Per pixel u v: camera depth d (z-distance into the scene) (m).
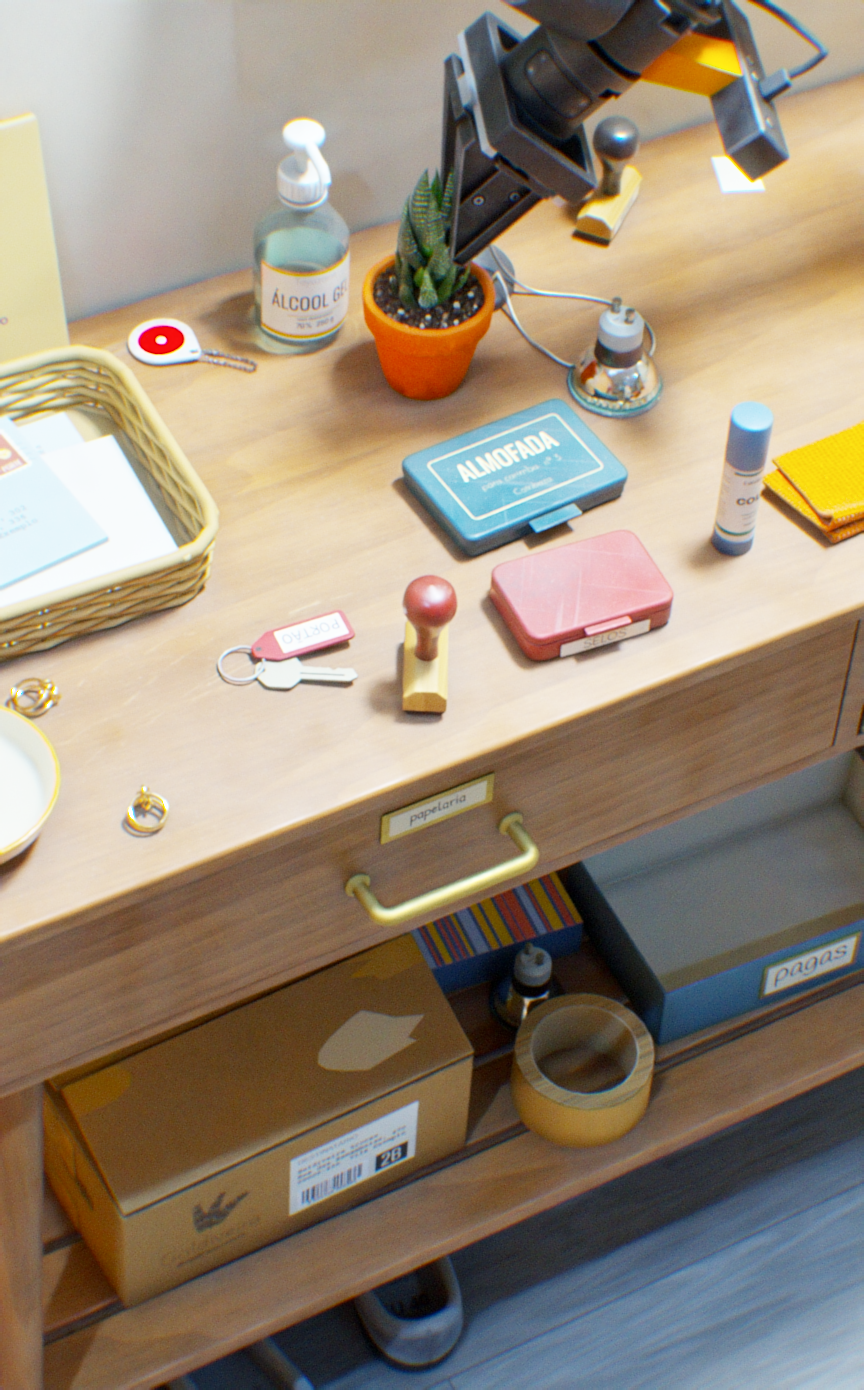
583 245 2.003
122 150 1.860
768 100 1.760
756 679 1.837
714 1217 2.467
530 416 1.865
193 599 1.773
